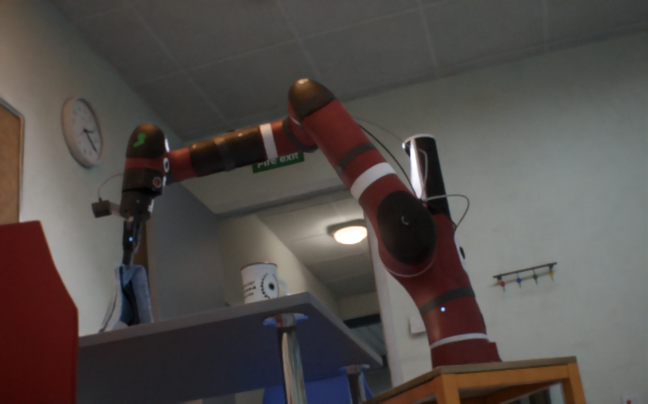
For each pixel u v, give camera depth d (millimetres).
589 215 3912
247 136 1995
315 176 4348
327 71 4148
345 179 1781
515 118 4180
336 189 4317
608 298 3754
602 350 3680
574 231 3904
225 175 4486
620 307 3725
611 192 3922
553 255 3891
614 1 3870
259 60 3962
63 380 1152
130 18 3488
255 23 3672
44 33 3194
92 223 3292
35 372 1149
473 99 4275
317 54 3988
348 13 3703
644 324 3669
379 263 4082
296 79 4178
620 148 3985
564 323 3768
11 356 1152
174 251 3683
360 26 3814
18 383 1144
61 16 3378
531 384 1821
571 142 4060
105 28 3523
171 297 3527
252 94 4252
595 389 3628
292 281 6434
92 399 2077
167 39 3680
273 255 6040
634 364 3620
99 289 3225
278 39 3819
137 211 1799
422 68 4248
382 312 3996
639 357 3625
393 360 3899
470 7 3783
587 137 4048
